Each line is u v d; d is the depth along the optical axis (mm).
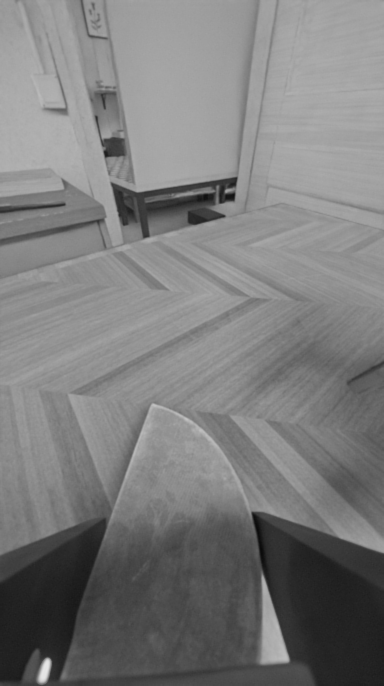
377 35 636
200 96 997
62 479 127
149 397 166
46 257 493
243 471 130
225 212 2649
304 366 186
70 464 133
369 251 353
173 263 321
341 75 741
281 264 319
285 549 70
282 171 1041
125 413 156
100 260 328
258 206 1234
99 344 205
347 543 58
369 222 848
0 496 121
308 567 57
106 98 2463
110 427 149
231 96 1079
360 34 662
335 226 437
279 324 225
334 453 137
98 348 201
